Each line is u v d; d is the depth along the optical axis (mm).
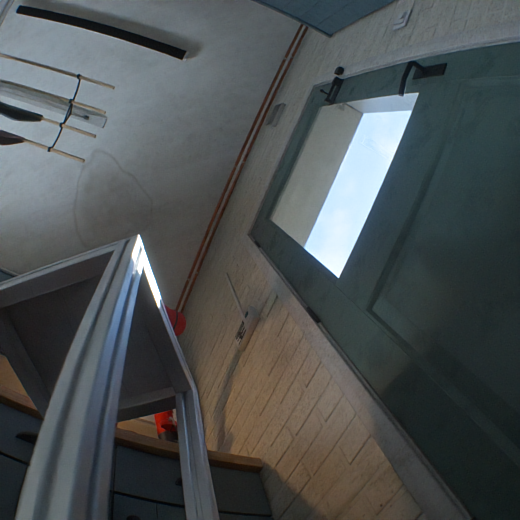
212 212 2810
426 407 595
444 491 465
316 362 990
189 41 2388
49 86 2251
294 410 1004
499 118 626
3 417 739
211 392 1702
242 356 1499
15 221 2482
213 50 2446
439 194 760
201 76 2491
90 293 689
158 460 899
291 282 1319
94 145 2473
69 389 258
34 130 2324
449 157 757
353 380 800
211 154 2681
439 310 661
